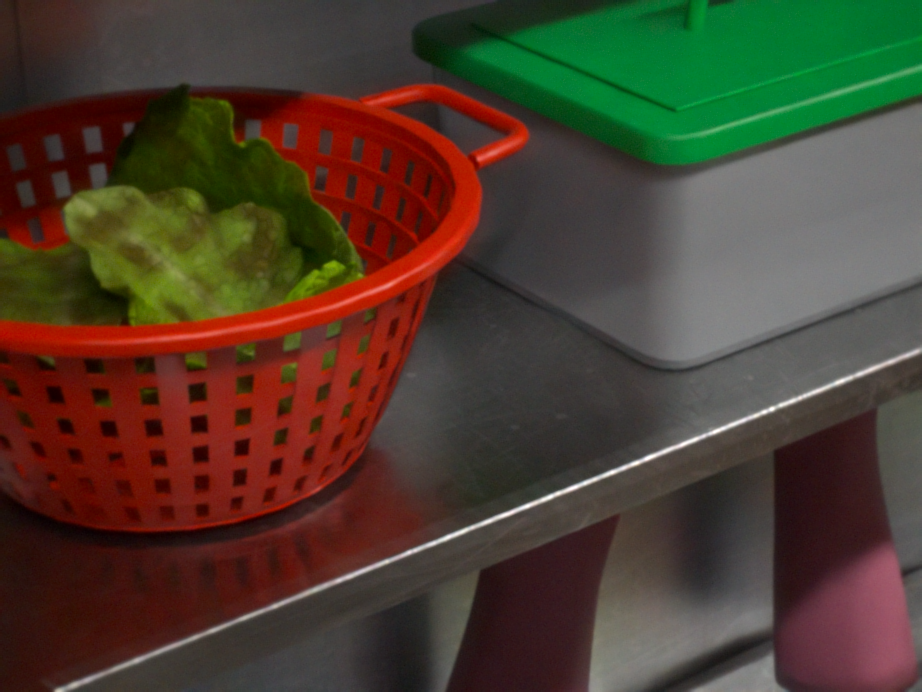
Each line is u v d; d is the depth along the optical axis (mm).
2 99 1063
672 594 1492
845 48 1070
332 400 899
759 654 1553
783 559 1464
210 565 905
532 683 1311
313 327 845
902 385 1067
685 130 984
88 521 922
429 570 922
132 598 884
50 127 1046
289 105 1054
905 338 1076
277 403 878
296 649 1306
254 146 976
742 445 1012
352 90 1185
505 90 1062
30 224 1097
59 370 848
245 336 832
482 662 1319
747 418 1010
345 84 1180
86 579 898
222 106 981
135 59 1099
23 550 919
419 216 1223
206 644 864
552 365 1058
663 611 1493
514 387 1039
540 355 1068
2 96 1063
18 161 1081
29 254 1019
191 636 861
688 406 1018
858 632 1452
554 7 1136
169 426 868
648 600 1479
